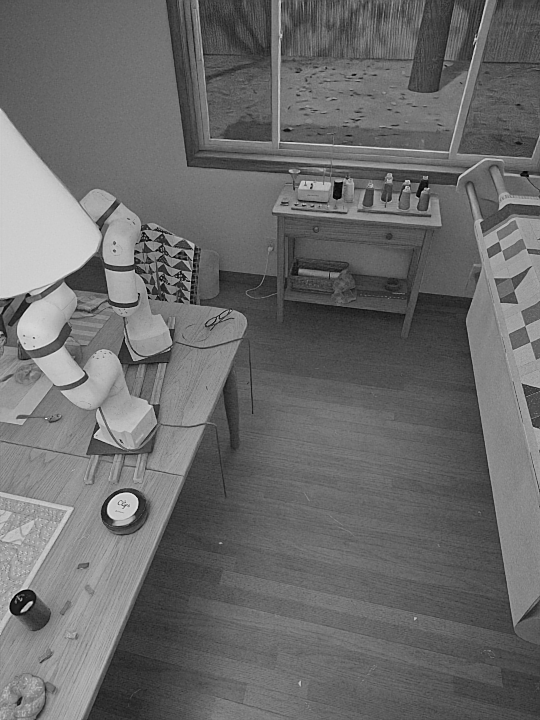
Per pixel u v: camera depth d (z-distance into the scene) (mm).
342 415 2377
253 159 2673
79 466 1258
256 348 2778
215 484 2081
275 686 1513
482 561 1810
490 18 2113
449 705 1470
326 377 2586
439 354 2720
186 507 1998
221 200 2935
